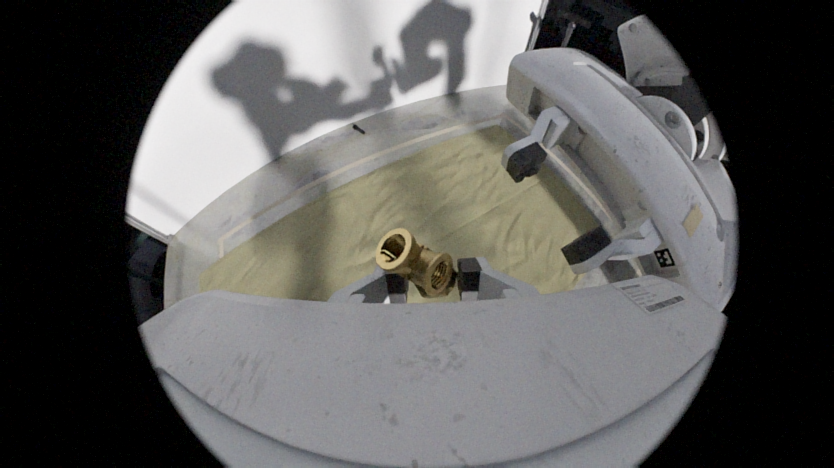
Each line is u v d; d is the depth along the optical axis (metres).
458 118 0.565
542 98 0.098
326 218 0.394
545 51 0.088
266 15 0.179
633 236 0.065
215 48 0.160
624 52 0.070
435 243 0.378
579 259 0.070
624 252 0.062
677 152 0.057
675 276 0.053
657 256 0.066
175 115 0.186
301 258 0.354
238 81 0.252
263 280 0.328
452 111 0.583
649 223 0.060
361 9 0.277
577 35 2.822
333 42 0.317
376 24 0.327
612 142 0.066
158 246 0.700
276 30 0.219
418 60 0.473
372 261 0.354
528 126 0.574
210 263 0.332
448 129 0.535
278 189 0.428
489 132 0.539
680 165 0.055
